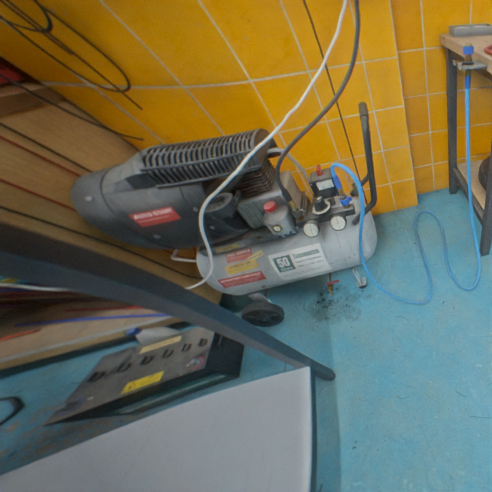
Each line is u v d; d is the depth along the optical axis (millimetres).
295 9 702
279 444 596
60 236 644
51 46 675
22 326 955
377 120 1052
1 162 617
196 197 613
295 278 936
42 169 659
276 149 710
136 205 587
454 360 947
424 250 1293
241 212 737
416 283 1172
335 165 662
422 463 731
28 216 602
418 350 976
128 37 678
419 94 1107
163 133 836
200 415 644
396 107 1034
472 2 880
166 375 760
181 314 383
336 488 697
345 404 847
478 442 764
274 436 607
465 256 1261
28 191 616
